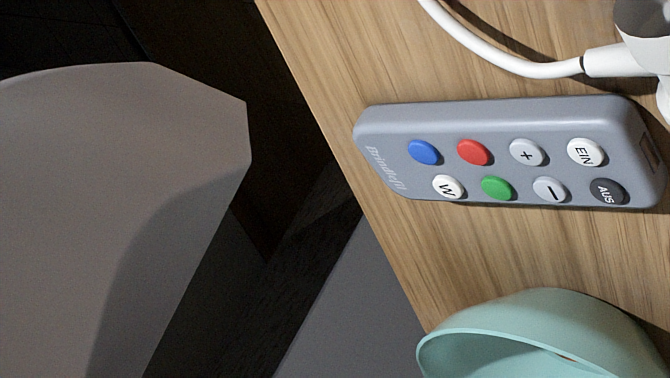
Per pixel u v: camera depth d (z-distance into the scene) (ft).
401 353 4.942
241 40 6.379
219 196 0.286
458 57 1.185
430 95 1.273
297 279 5.504
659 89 0.954
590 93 1.124
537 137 1.148
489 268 1.569
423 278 1.708
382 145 1.321
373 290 4.976
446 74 1.222
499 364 1.680
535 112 1.144
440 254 1.608
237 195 8.099
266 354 5.067
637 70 0.940
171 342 7.802
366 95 1.341
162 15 6.580
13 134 0.231
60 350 0.172
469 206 1.447
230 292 8.330
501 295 1.623
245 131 0.329
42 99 0.262
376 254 5.038
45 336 0.173
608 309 1.454
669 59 0.853
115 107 0.286
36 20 7.475
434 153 1.265
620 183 1.143
